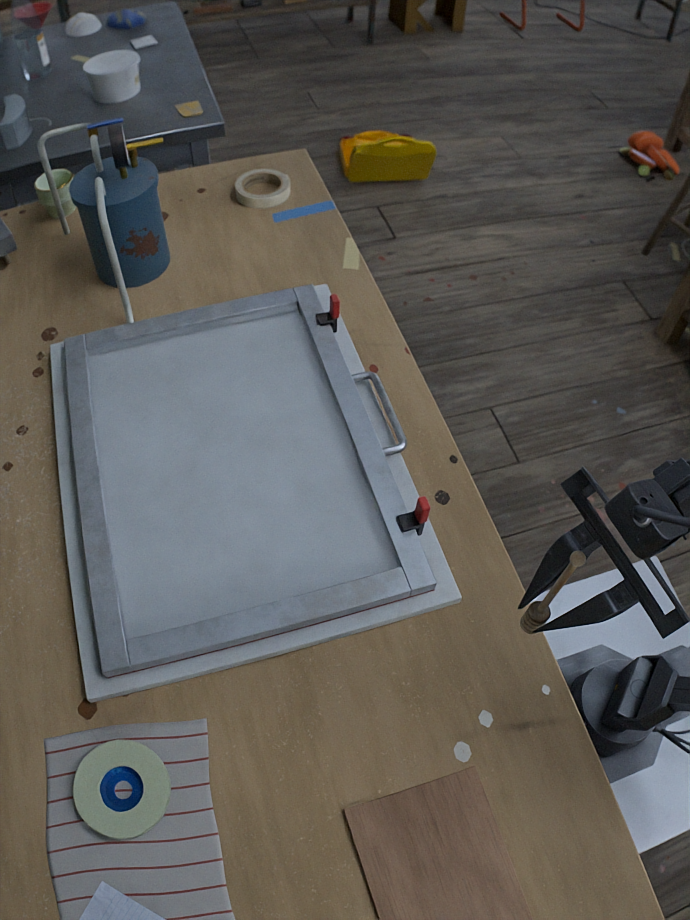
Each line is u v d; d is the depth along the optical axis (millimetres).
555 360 2292
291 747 766
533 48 3769
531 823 719
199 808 722
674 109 3443
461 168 2924
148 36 1798
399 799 730
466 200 2784
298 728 778
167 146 1510
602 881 679
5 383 1053
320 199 1329
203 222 1282
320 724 782
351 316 1145
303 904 668
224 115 3152
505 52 3701
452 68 3523
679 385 2253
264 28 3800
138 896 662
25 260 1222
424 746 769
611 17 4254
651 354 2329
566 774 750
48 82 1654
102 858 683
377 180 2807
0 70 1724
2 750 743
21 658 809
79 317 1136
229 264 1213
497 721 786
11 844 682
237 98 3255
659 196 2899
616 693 881
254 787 738
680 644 1023
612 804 728
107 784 728
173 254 1228
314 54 3575
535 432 2121
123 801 718
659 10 4494
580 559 500
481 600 873
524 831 714
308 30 3784
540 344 2331
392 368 1084
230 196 1331
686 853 1433
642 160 2949
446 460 990
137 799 720
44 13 1707
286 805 728
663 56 3906
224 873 683
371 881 678
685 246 2697
